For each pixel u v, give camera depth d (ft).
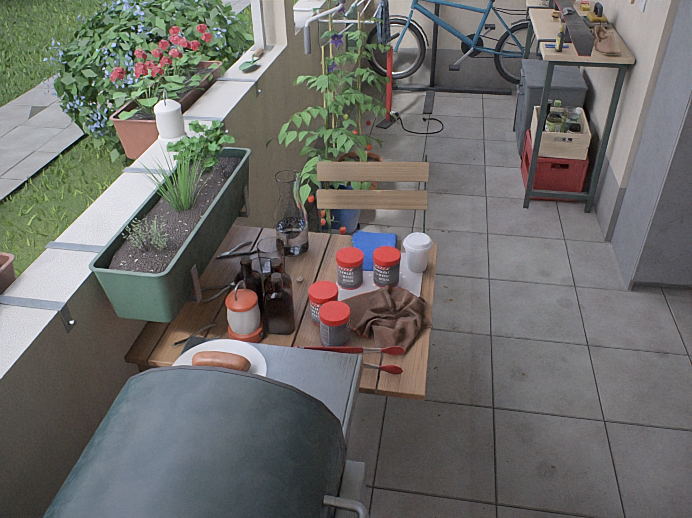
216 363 3.938
